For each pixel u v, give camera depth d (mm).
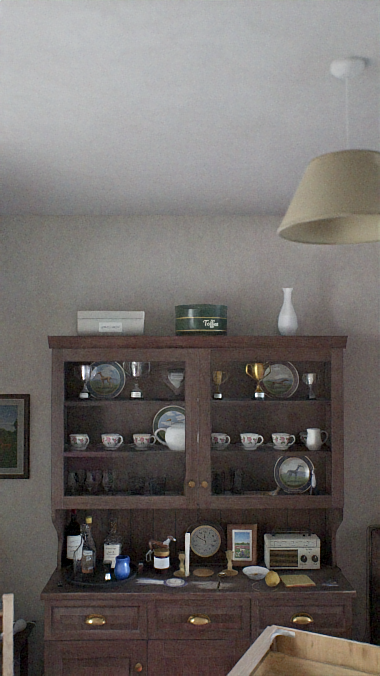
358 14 1321
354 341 3183
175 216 3188
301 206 1449
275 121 1922
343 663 2167
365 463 3165
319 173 1455
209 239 3187
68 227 3179
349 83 1655
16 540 3127
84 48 1467
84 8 1298
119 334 2873
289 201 2907
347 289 3190
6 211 3101
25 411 3133
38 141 2098
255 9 1302
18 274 3168
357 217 1670
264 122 1930
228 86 1674
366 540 3118
